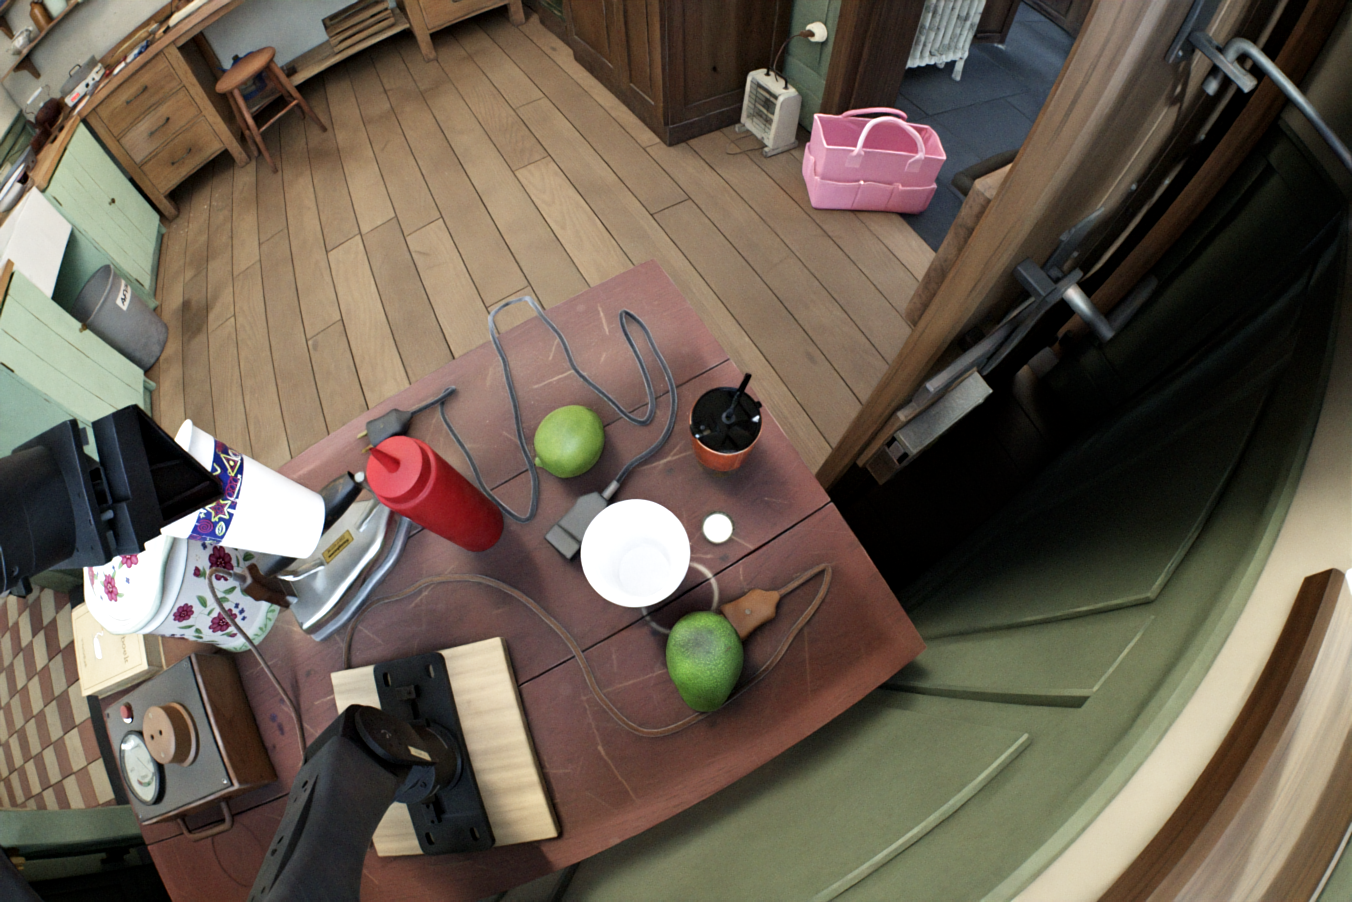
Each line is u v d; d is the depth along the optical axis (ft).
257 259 5.517
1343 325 0.730
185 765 1.134
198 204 6.159
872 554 4.102
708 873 1.173
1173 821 0.325
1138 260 2.995
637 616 1.603
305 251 5.483
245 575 1.268
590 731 1.478
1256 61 0.302
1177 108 0.667
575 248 5.250
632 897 1.223
